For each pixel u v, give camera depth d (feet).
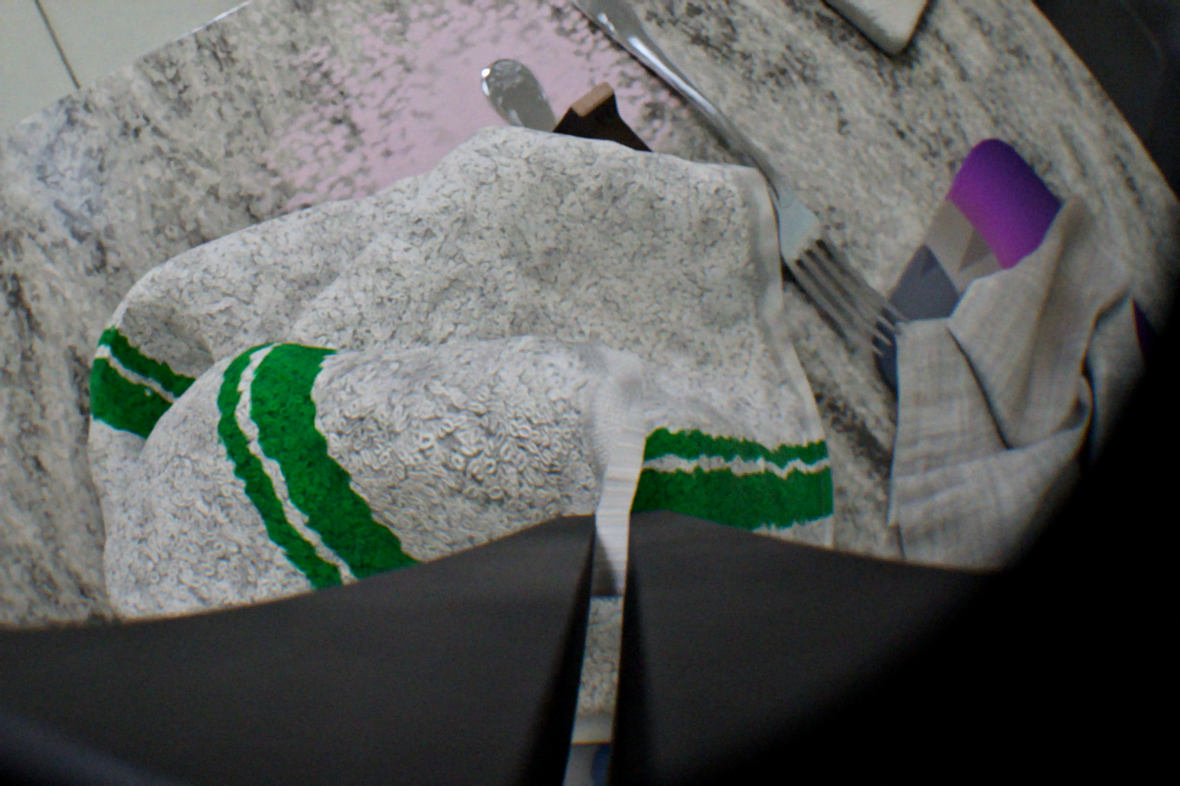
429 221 0.635
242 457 0.418
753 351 0.636
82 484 0.590
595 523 0.256
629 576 0.191
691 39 0.884
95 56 4.272
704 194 0.642
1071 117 0.802
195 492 0.420
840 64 0.863
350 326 0.590
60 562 0.539
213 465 0.426
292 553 0.382
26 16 4.422
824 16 0.906
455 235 0.633
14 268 0.713
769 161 0.790
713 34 0.889
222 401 0.457
